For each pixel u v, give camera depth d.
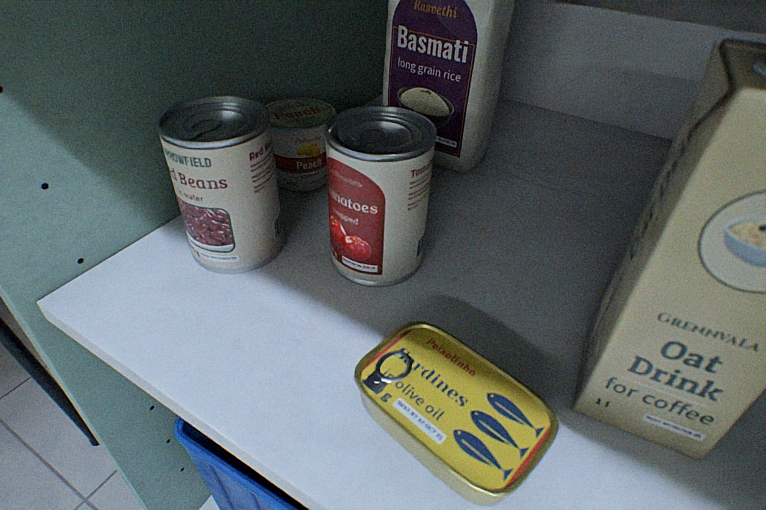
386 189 0.299
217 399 0.274
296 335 0.313
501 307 0.339
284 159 0.420
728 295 0.194
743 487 0.244
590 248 0.395
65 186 0.319
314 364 0.296
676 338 0.216
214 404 0.272
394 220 0.315
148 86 0.345
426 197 0.327
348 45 0.537
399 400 0.253
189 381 0.283
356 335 0.315
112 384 0.415
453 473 0.222
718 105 0.170
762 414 0.278
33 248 0.315
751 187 0.169
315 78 0.508
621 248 0.396
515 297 0.347
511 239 0.401
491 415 0.248
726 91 0.158
